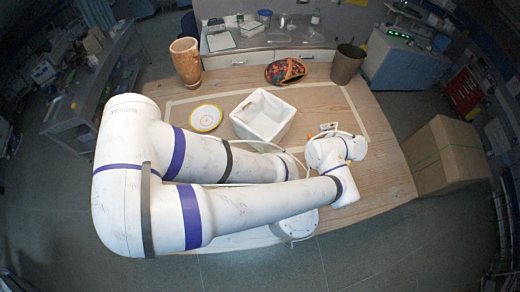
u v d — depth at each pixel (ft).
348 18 5.320
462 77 6.187
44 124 3.060
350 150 1.904
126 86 6.137
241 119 3.176
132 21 5.664
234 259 4.564
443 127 3.709
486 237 4.130
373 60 6.260
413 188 3.139
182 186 0.853
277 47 4.372
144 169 0.715
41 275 2.529
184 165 1.037
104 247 4.187
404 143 5.607
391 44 5.043
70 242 3.914
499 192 4.411
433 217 5.058
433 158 4.107
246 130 2.910
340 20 5.406
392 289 3.954
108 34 5.200
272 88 4.154
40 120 6.442
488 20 3.263
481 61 4.736
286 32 4.746
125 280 3.803
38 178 4.767
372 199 3.043
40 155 5.357
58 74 6.935
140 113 0.831
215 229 0.830
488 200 5.130
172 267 4.280
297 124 3.723
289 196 1.175
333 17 5.283
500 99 4.408
